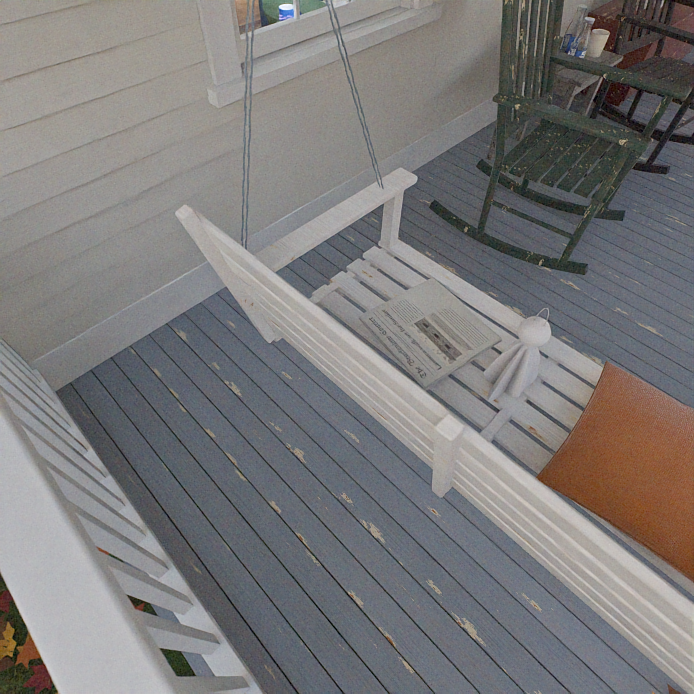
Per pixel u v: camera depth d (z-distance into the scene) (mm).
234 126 1569
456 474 833
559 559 720
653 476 897
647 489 886
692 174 2543
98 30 1129
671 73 2415
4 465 622
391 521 1396
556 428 1089
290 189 1941
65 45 1099
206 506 1420
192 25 1282
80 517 778
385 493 1448
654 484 888
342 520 1397
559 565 756
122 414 1612
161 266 1697
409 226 2251
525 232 2230
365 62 1823
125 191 1421
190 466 1498
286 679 1160
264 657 1187
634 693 1147
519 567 1321
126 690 476
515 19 1576
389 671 1170
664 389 1690
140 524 1246
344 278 1389
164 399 1650
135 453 1524
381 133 2164
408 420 802
